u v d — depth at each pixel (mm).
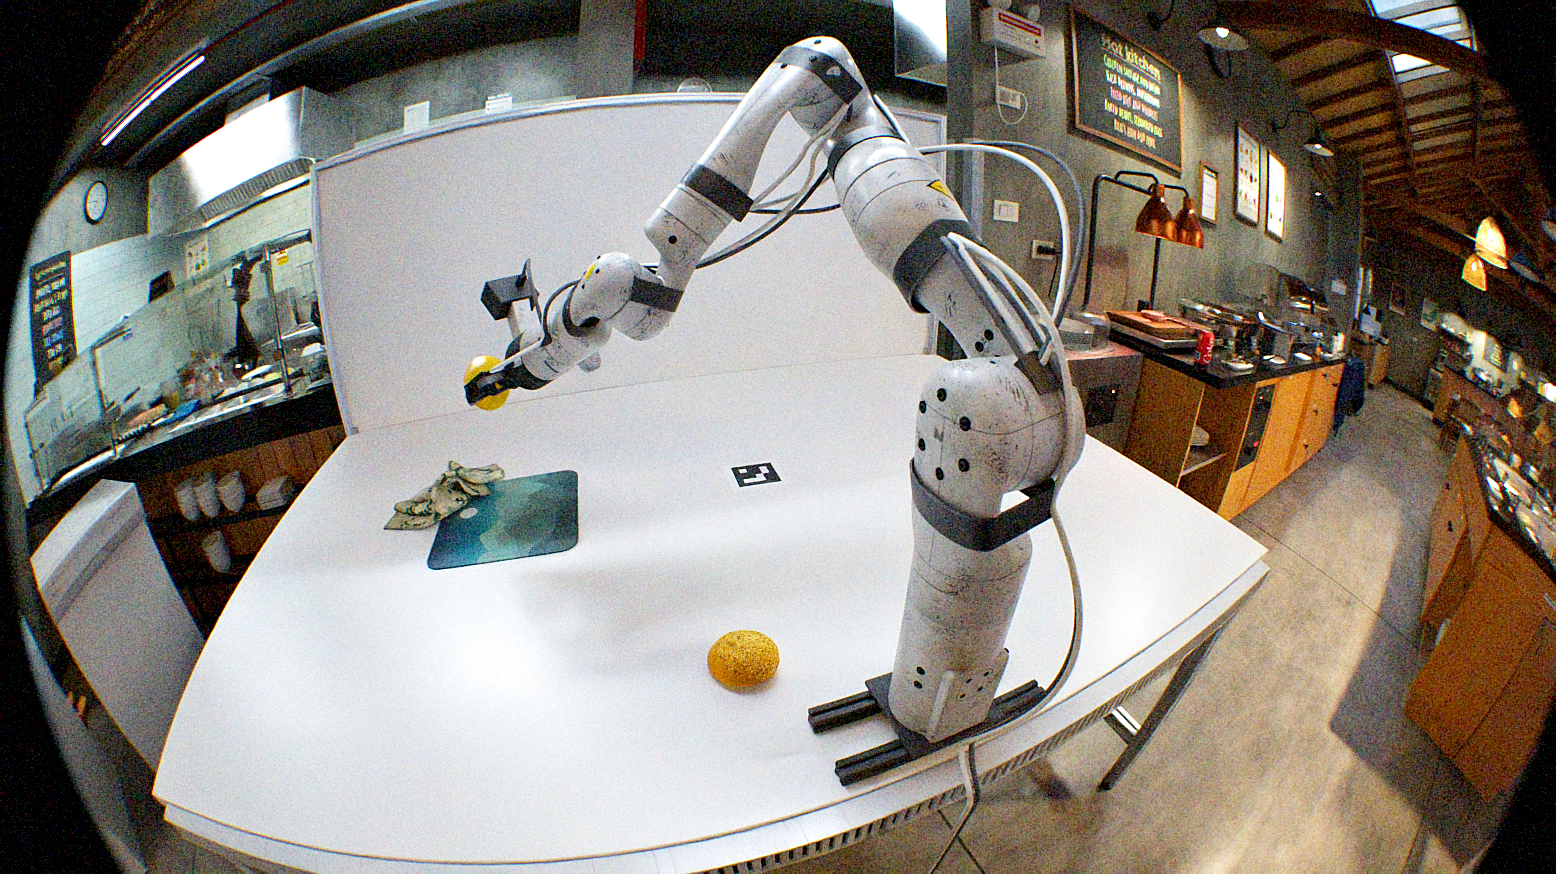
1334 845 518
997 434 297
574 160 1086
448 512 774
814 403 1253
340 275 944
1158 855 783
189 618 770
